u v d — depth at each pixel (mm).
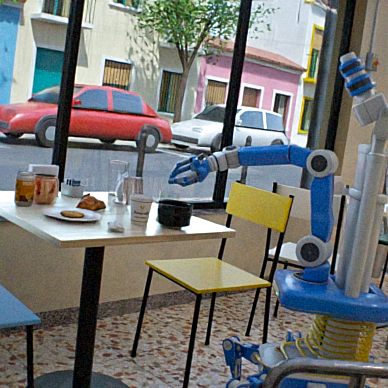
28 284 2646
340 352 1989
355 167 4503
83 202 1964
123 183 2096
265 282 2445
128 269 3063
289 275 2077
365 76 1798
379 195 1945
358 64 1802
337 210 2768
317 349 2234
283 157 2060
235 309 3448
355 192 1981
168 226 1919
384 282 4564
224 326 3141
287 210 2427
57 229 1672
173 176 2125
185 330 3006
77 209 1934
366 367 1096
